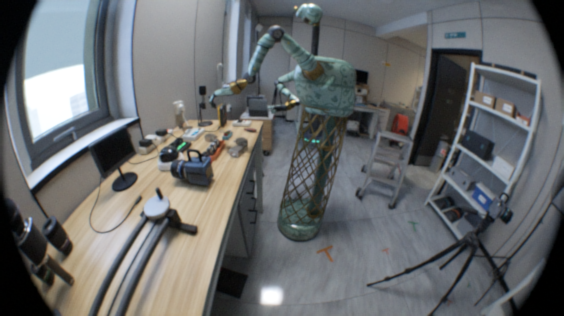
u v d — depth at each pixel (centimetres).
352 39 327.2
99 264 12.8
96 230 19.6
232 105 227.5
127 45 42.7
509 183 39.0
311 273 92.6
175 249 25.6
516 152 42.5
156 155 60.1
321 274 91.6
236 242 89.5
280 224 122.8
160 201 29.1
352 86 76.1
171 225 28.7
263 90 425.7
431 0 104.6
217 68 145.4
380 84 375.3
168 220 27.4
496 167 58.1
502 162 51.3
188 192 43.1
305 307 68.5
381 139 356.3
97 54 33.7
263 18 338.1
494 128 74.0
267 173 208.2
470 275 46.3
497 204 23.6
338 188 186.4
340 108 78.7
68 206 17.1
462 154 124.9
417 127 217.6
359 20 289.3
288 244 116.4
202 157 47.2
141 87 57.7
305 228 113.8
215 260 25.9
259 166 122.1
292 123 414.5
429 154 228.5
